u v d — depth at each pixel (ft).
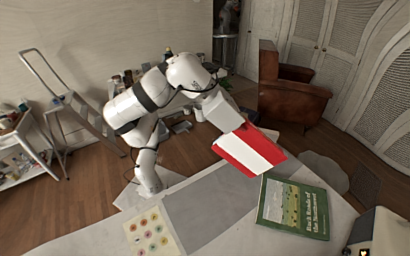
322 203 1.557
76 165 4.904
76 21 3.349
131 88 1.069
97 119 4.970
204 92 1.048
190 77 0.966
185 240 1.404
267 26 7.728
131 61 5.003
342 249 1.041
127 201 2.278
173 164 5.022
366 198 3.520
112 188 4.291
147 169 1.770
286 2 6.109
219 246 1.357
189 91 1.010
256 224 1.507
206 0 5.037
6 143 2.758
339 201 1.585
